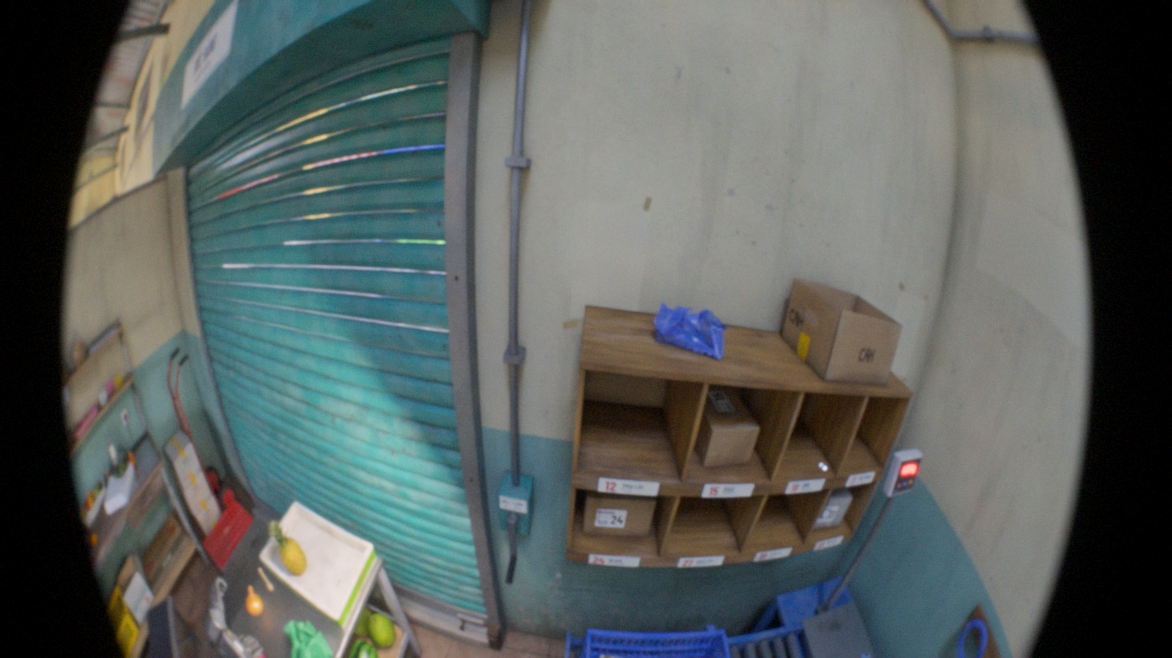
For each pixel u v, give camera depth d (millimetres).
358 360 1019
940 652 371
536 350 1014
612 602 1422
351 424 1127
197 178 790
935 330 844
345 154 797
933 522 694
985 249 492
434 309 939
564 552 1307
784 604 1205
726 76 723
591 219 881
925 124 609
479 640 1441
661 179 833
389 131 772
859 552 938
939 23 404
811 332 747
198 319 1051
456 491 1170
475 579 1375
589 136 811
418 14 522
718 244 874
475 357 1010
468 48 681
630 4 684
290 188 826
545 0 693
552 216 885
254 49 400
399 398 1062
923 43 488
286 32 403
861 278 849
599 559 872
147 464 557
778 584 1375
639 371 678
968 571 387
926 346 889
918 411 928
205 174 785
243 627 534
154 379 848
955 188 642
